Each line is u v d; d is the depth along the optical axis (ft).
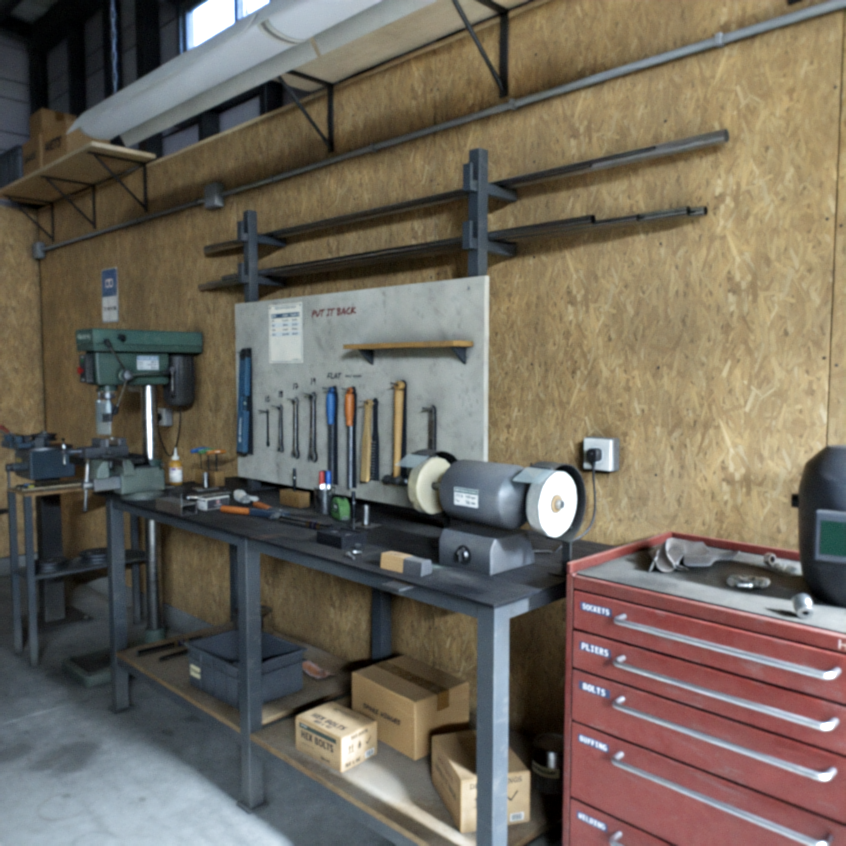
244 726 7.730
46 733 9.400
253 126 10.620
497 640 5.325
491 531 6.135
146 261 13.121
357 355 8.296
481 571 5.902
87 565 12.176
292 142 10.005
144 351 11.227
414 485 6.431
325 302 8.641
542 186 7.262
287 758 7.220
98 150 12.217
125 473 9.135
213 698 8.504
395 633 9.083
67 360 15.877
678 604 4.741
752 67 5.840
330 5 6.237
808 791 4.243
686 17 6.185
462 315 7.189
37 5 15.888
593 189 6.874
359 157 9.087
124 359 11.121
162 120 9.226
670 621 4.778
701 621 4.637
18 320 16.483
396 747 7.347
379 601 8.880
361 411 8.298
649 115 6.456
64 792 8.087
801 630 4.230
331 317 8.579
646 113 6.474
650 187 6.484
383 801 6.476
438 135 8.173
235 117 11.518
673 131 6.314
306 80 9.259
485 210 7.123
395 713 7.331
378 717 7.536
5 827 7.468
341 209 9.373
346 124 9.222
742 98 5.906
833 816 4.157
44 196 15.459
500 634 5.345
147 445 11.565
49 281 16.358
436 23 7.734
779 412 5.834
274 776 8.408
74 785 8.224
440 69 8.102
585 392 7.046
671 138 6.329
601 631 5.138
